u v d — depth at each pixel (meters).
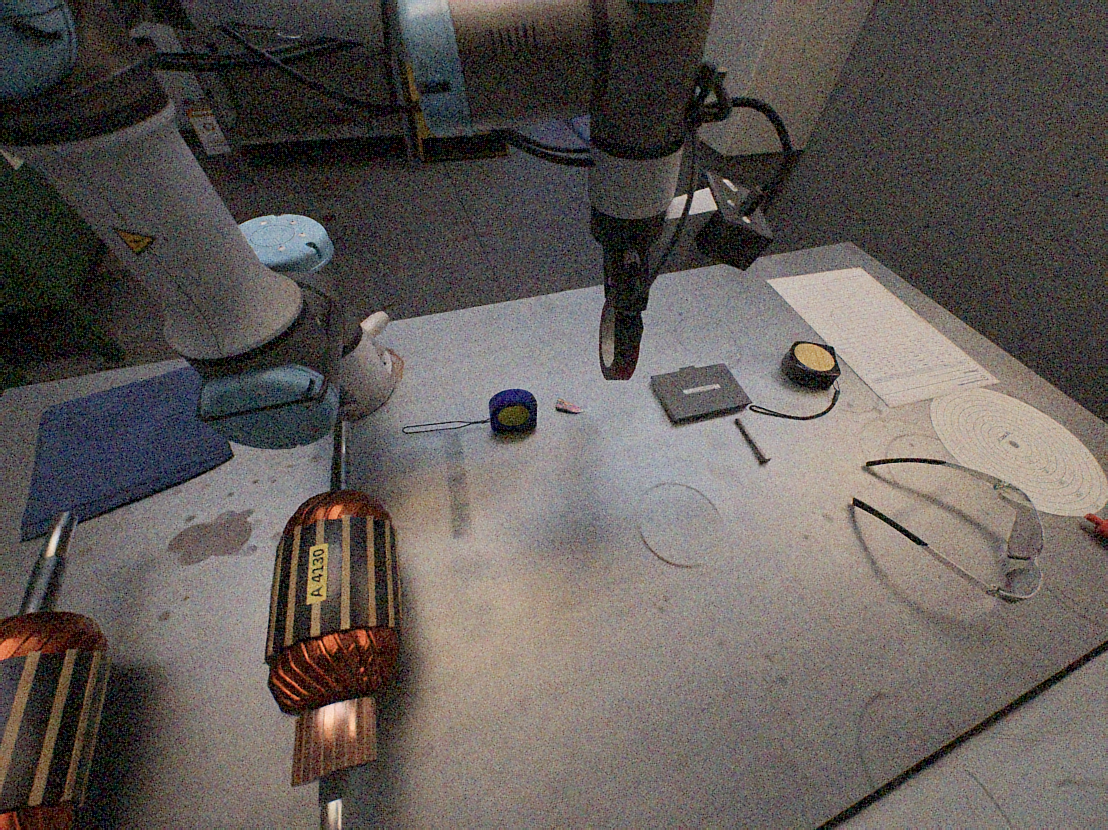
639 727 0.348
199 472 0.459
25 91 0.172
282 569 0.312
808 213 1.363
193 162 0.242
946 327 0.715
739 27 1.096
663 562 0.435
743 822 0.317
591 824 0.311
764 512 0.478
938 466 0.534
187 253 0.249
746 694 0.368
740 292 0.739
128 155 0.210
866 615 0.415
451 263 2.187
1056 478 0.533
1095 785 0.244
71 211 1.525
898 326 0.706
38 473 0.445
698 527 0.461
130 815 0.298
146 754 0.319
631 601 0.409
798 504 0.487
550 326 0.651
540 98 0.225
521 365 0.595
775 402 0.583
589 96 0.231
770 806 0.323
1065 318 0.881
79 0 0.178
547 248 2.334
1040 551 0.435
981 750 0.345
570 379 0.585
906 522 0.482
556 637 0.386
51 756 0.255
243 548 0.416
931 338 0.692
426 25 0.197
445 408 0.540
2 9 0.154
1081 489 0.525
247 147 2.868
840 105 1.197
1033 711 0.370
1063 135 0.826
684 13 0.210
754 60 1.077
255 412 0.320
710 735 0.348
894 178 1.113
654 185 0.283
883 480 0.515
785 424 0.560
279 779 0.315
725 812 0.320
